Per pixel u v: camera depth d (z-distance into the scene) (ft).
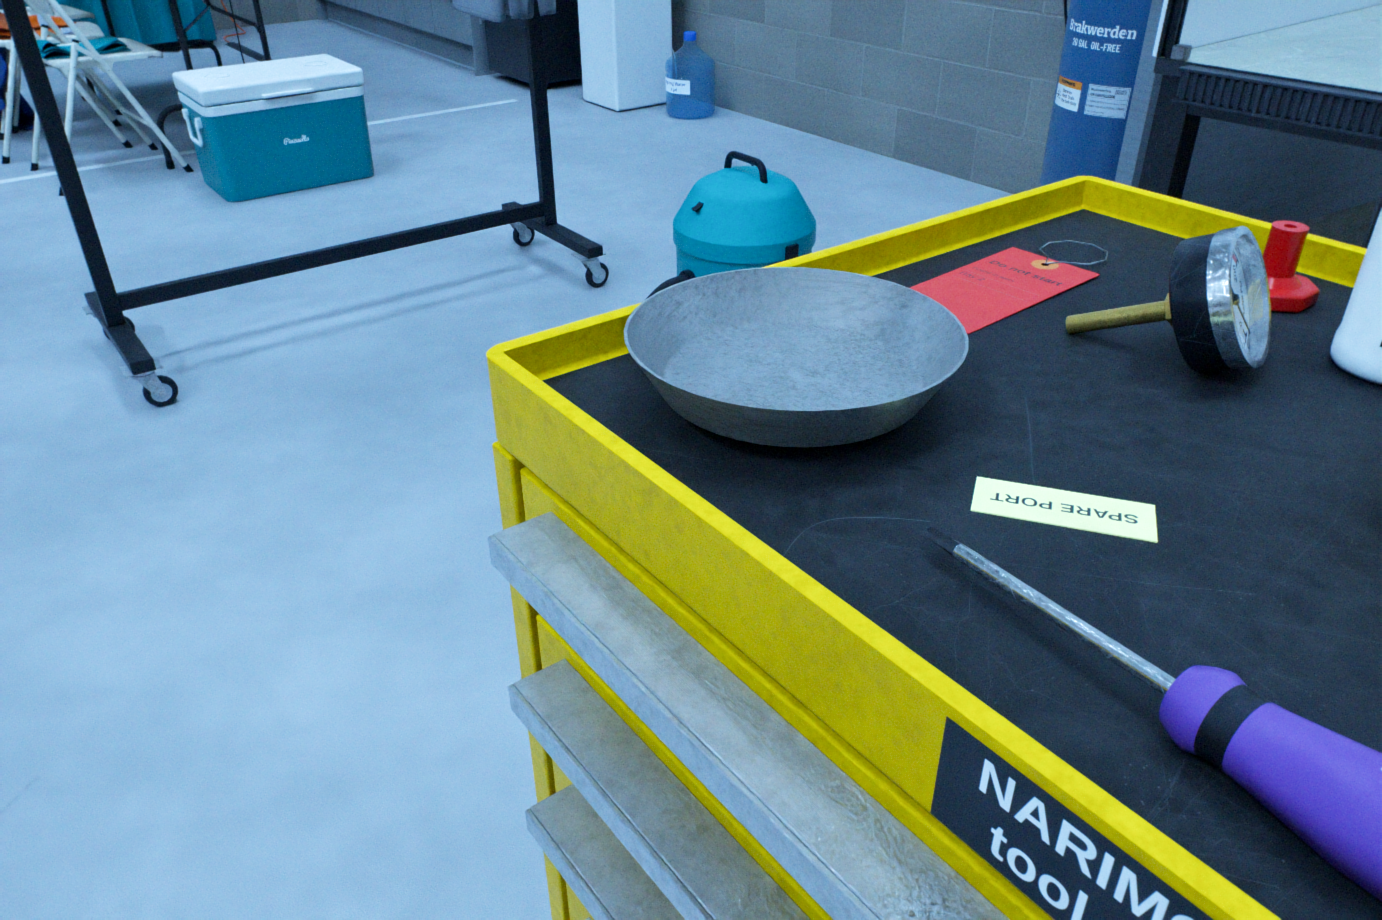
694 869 1.372
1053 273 1.979
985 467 1.397
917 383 1.519
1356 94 4.137
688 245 7.939
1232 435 1.466
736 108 15.988
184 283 8.369
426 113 16.037
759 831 1.105
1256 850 0.876
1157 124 4.901
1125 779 0.942
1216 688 0.922
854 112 14.044
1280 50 4.881
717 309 1.678
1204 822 0.901
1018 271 1.990
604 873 1.711
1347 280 1.944
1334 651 1.085
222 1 22.615
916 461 1.412
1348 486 1.353
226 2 22.669
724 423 1.364
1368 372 1.582
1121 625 1.122
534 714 1.613
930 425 1.495
